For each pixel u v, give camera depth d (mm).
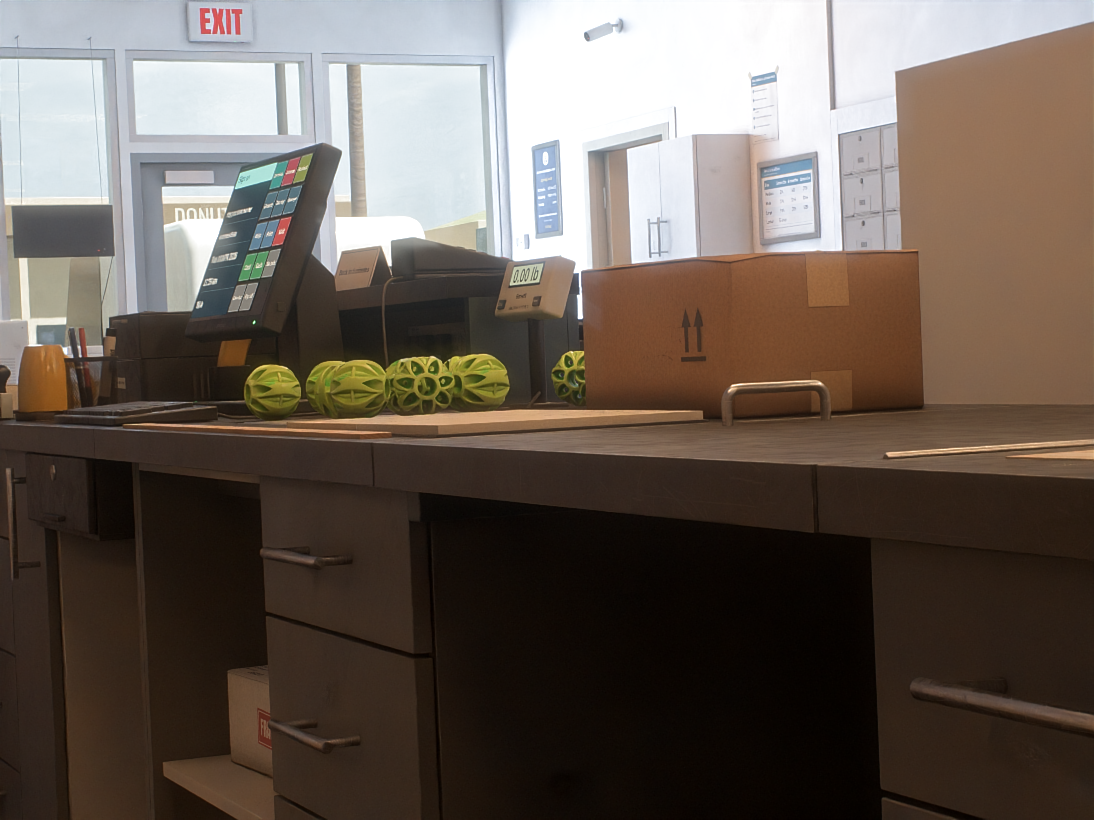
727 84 9736
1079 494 1069
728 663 2117
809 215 9156
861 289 2265
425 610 1998
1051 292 2538
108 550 3455
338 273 3821
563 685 2049
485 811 2019
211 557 2996
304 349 3313
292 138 11486
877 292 2274
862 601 2176
